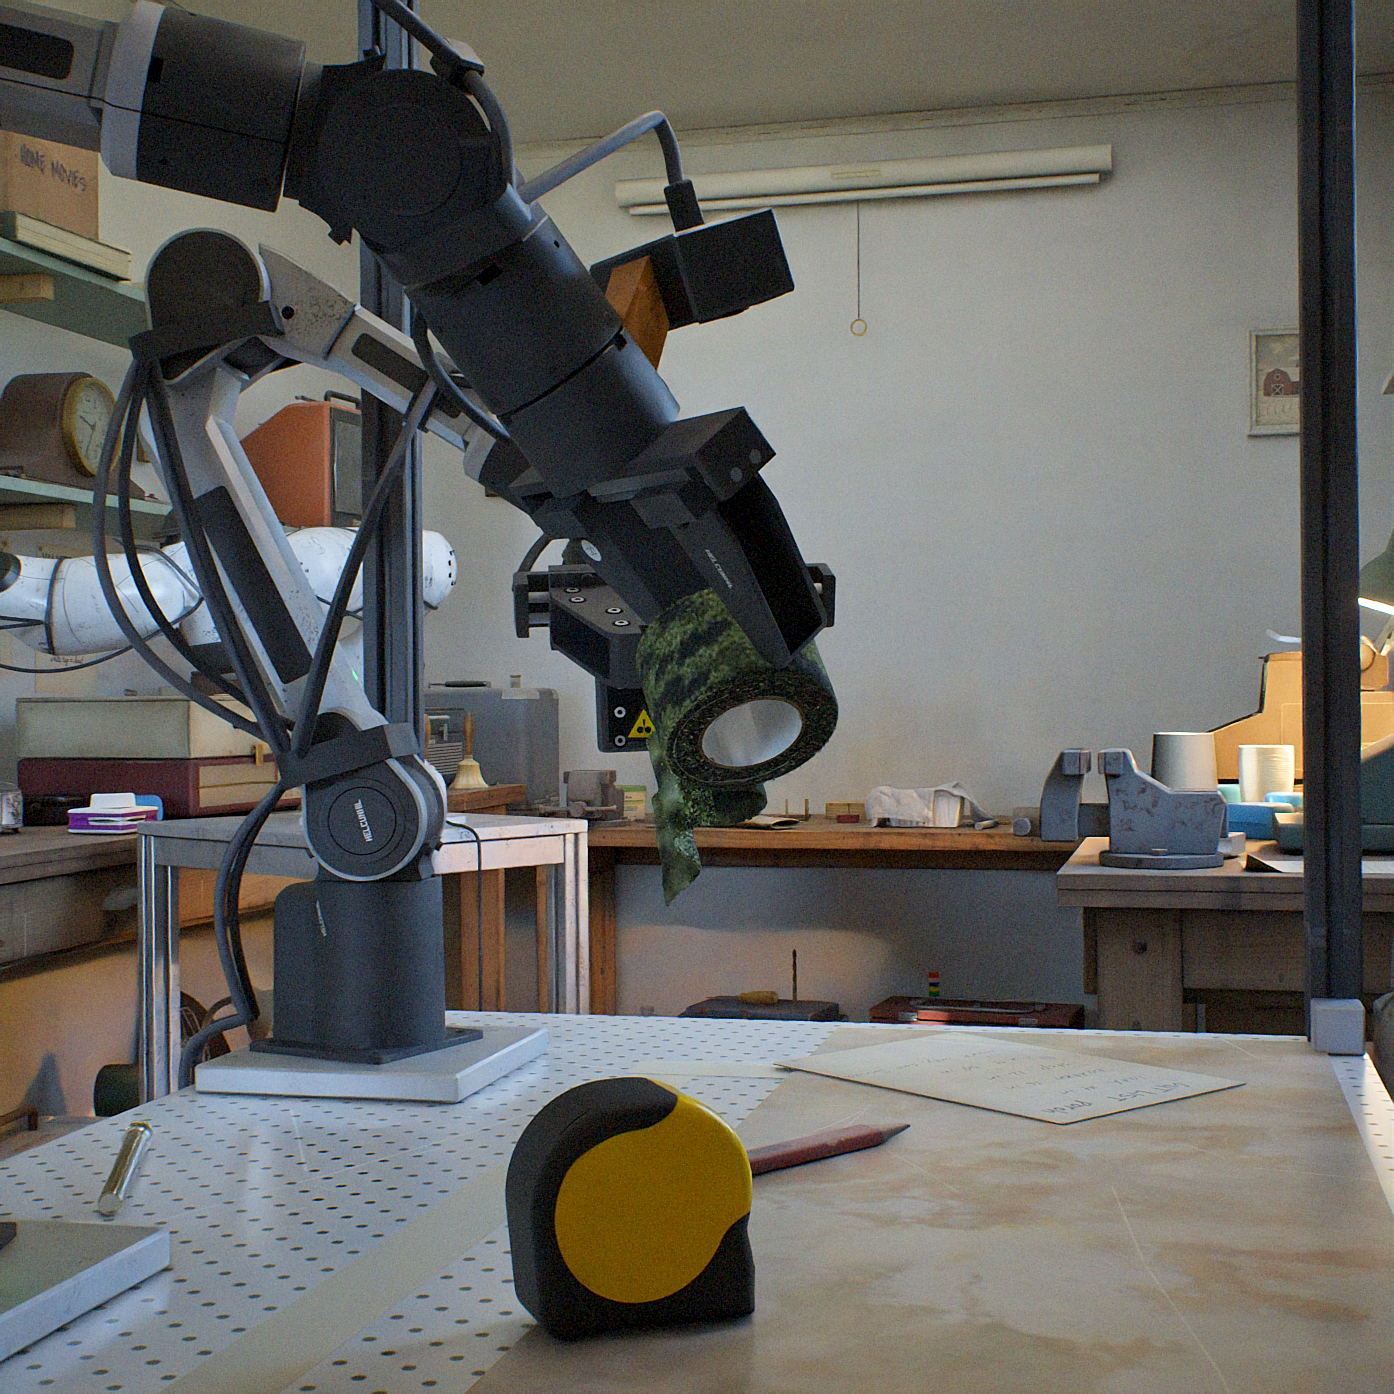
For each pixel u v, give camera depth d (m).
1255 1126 0.891
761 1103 0.951
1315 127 1.106
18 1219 0.703
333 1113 0.947
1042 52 4.288
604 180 4.931
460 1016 1.233
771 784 4.829
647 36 4.162
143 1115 0.947
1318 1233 0.715
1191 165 4.585
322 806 1.004
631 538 0.753
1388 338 4.480
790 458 4.816
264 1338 0.614
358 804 1.004
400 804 1.004
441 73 0.656
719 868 4.861
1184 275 4.589
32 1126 2.819
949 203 4.722
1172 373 4.596
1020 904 4.682
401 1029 1.020
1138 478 4.615
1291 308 4.531
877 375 4.764
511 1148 0.871
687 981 4.881
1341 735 1.104
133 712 3.114
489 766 4.590
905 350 4.748
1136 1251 0.694
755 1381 0.565
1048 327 4.665
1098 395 4.637
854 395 4.778
